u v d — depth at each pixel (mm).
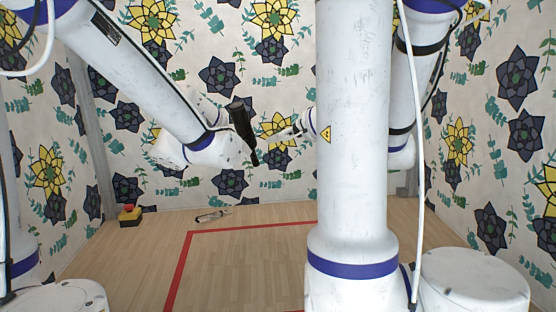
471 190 1222
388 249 587
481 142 1153
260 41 1413
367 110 547
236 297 1054
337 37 535
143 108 770
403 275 629
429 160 1497
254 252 1265
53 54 1262
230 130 985
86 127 1429
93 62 655
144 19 1360
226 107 1483
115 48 649
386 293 594
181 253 1283
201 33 1388
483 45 1121
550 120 898
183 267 1204
